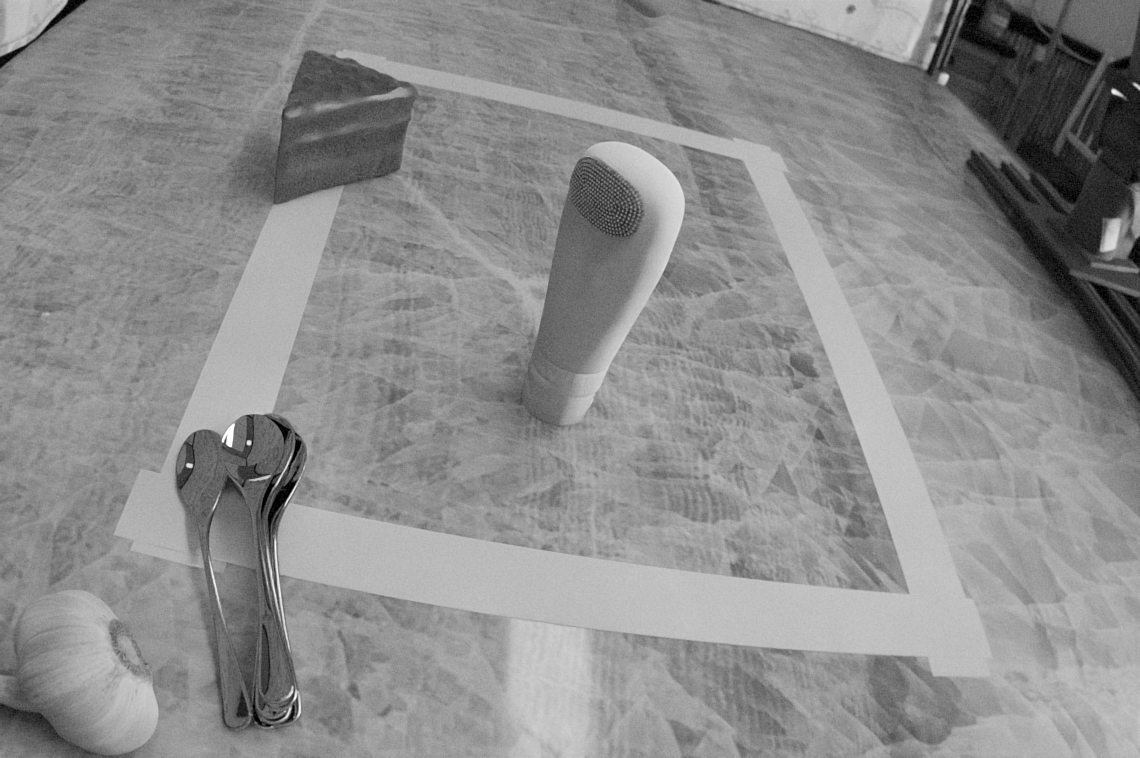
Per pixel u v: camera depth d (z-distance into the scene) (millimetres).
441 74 792
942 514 436
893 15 1185
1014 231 788
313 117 550
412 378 462
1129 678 343
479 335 500
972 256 714
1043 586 397
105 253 502
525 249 580
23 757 264
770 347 539
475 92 772
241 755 284
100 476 374
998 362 576
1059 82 2481
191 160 601
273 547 343
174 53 741
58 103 638
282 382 443
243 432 385
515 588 364
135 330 454
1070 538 430
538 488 414
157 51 739
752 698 331
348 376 455
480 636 343
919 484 454
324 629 334
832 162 813
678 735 314
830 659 350
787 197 724
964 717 325
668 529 404
